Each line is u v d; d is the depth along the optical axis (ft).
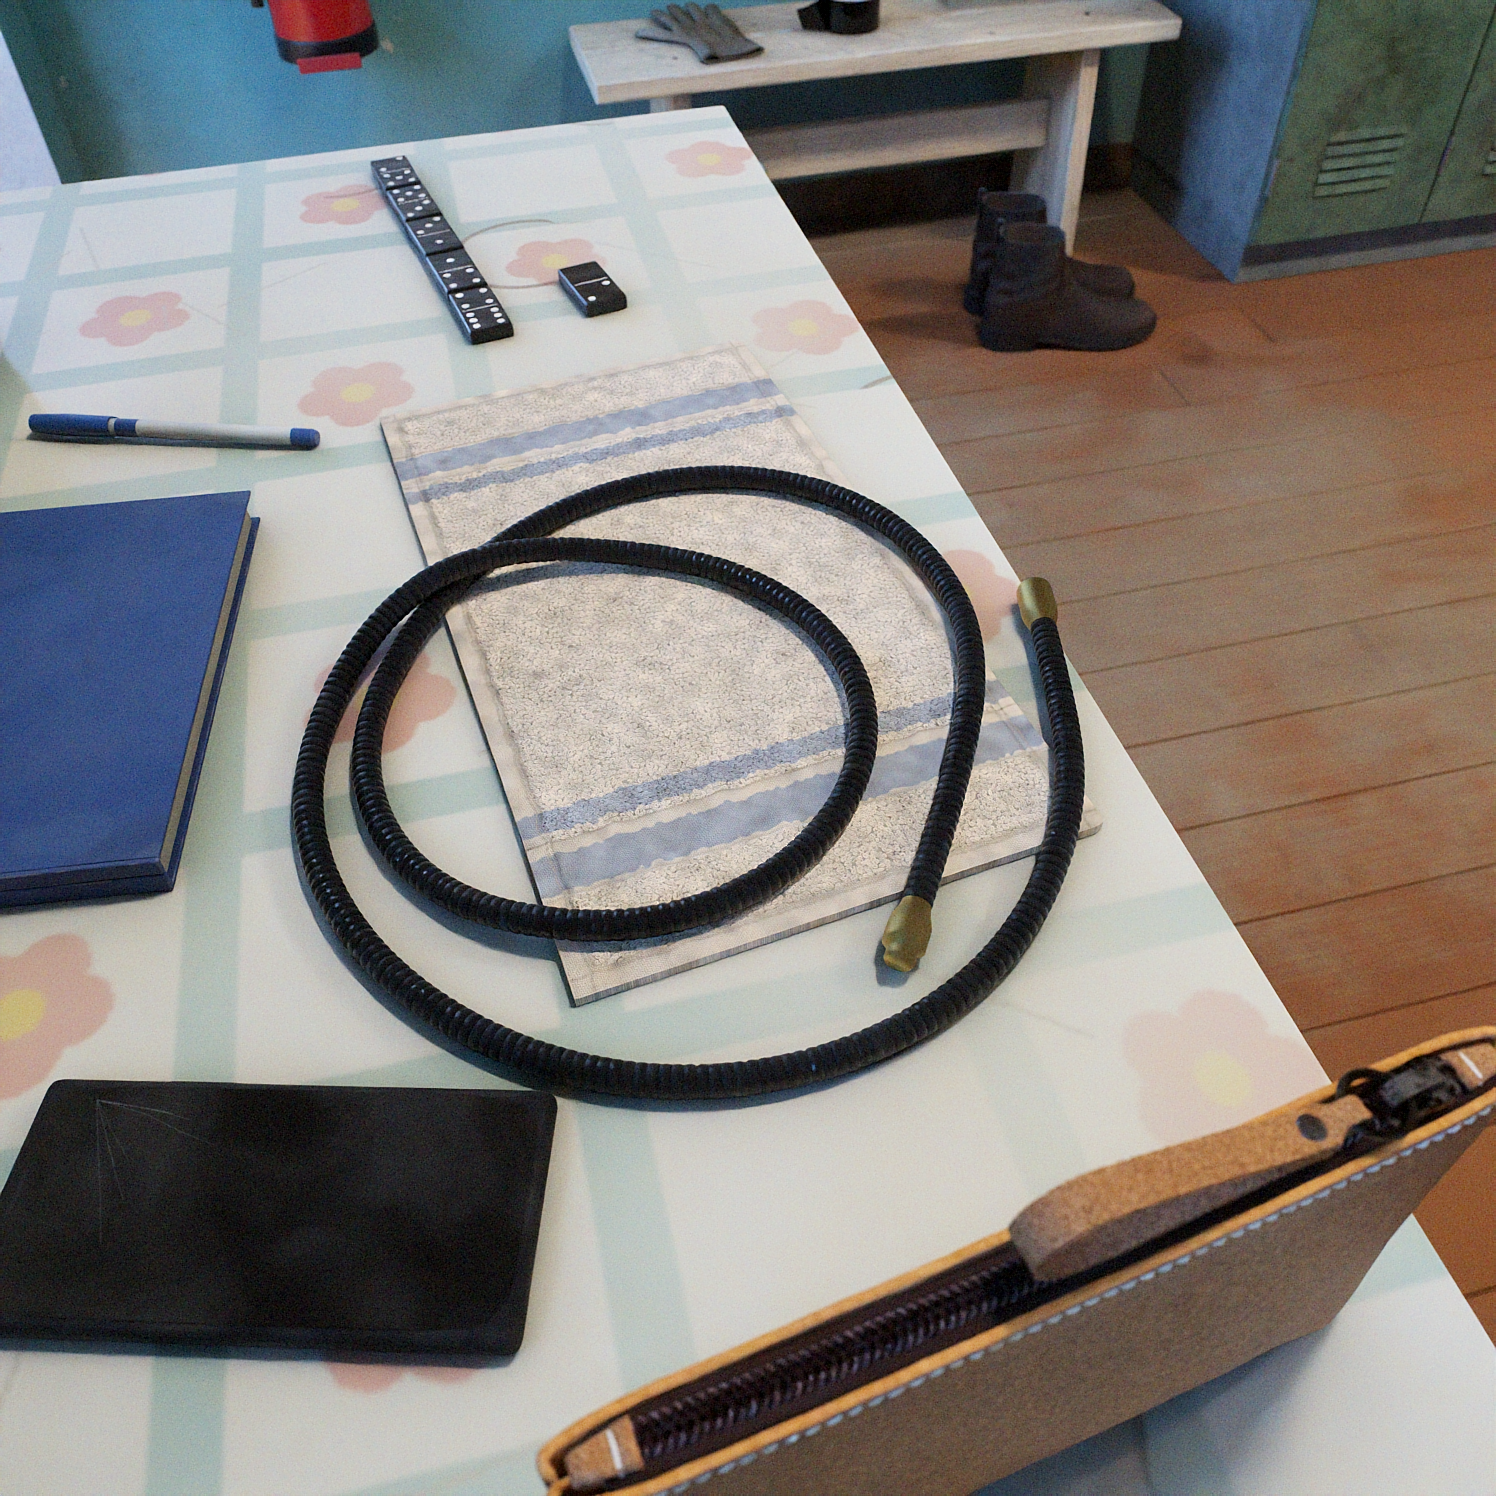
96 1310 1.091
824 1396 0.698
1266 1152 0.746
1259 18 6.709
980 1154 1.206
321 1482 1.026
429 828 1.498
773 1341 0.714
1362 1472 1.016
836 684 1.631
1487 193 7.281
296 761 1.577
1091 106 7.030
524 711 1.608
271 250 2.539
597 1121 1.239
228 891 1.442
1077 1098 1.243
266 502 1.953
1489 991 4.144
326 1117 1.211
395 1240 1.128
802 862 1.400
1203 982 1.331
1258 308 7.228
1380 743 4.907
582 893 1.410
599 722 1.591
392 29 6.741
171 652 1.639
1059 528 5.873
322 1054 1.295
